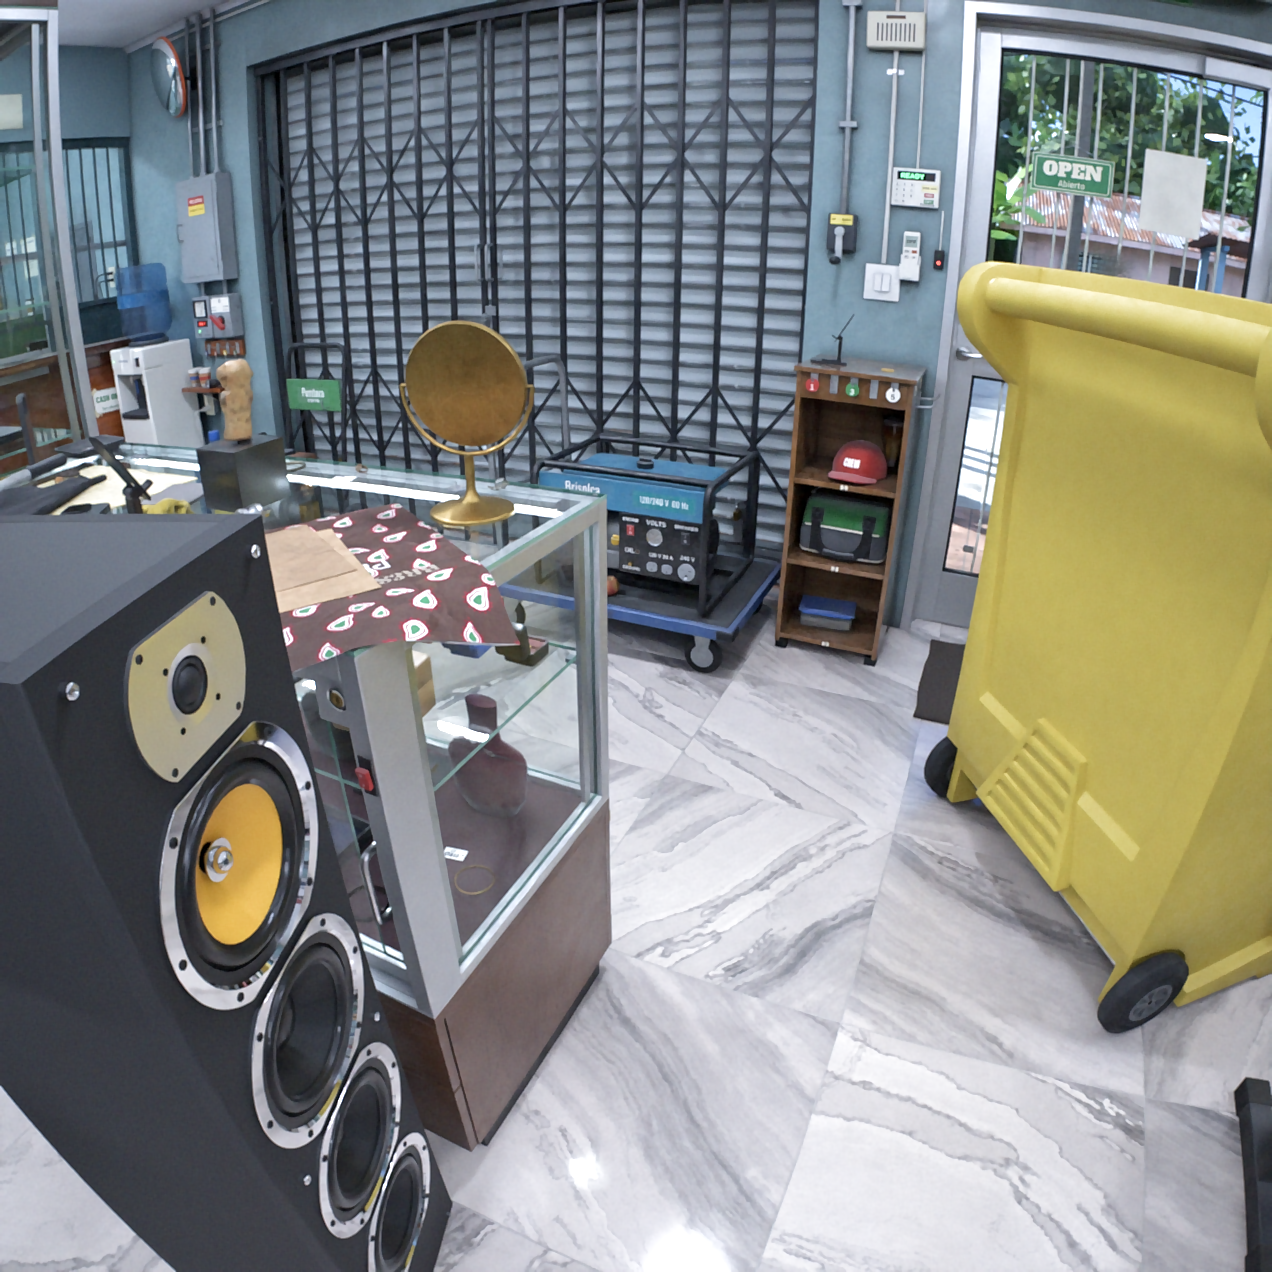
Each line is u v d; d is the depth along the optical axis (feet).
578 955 4.378
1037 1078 4.116
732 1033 4.533
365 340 11.598
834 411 8.620
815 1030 4.538
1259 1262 2.713
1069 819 4.601
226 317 11.313
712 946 5.159
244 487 3.276
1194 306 3.281
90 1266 2.844
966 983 4.806
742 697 8.003
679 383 9.931
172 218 11.220
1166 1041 4.228
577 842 4.033
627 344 10.003
